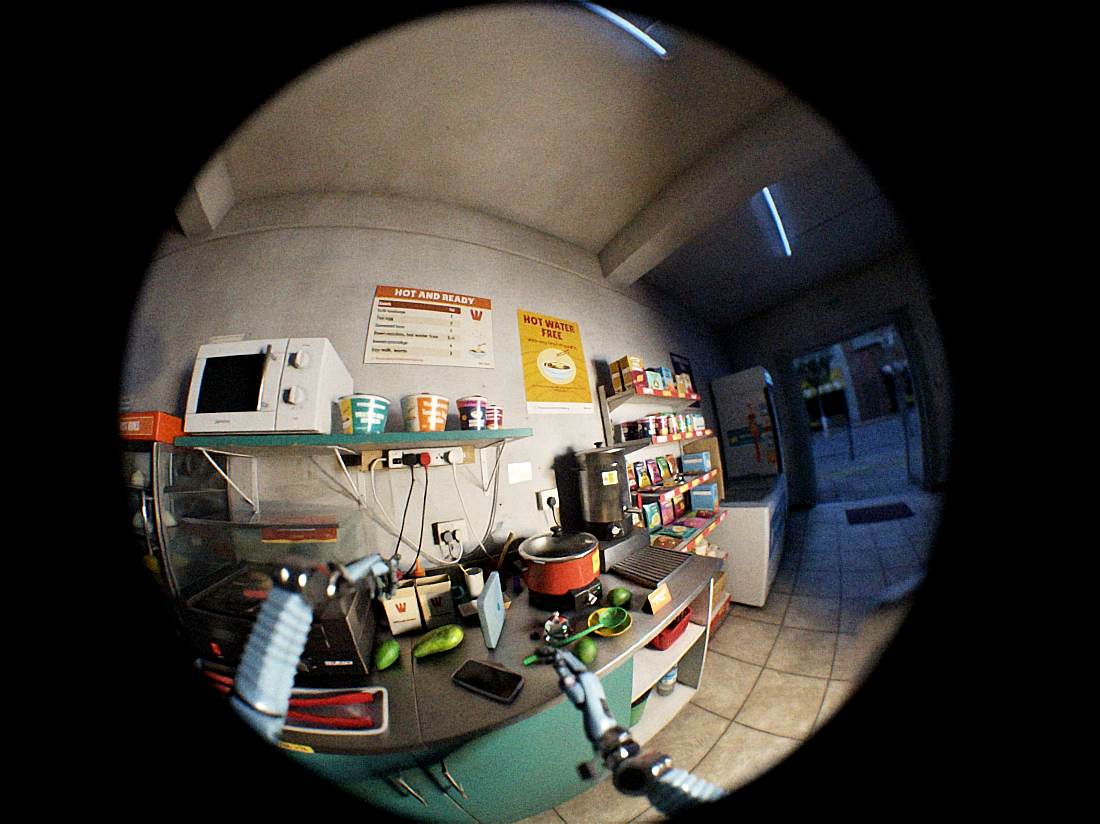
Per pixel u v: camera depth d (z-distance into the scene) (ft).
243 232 1.507
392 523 2.366
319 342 1.456
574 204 4.069
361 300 2.632
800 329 6.655
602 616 1.643
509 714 0.792
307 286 2.232
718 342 9.577
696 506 4.527
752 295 7.006
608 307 5.230
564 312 4.433
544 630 1.618
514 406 3.472
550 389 3.847
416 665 1.157
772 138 1.154
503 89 1.574
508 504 3.111
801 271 4.928
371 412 1.706
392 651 1.151
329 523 1.324
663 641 1.910
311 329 2.236
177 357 0.981
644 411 4.777
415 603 1.658
